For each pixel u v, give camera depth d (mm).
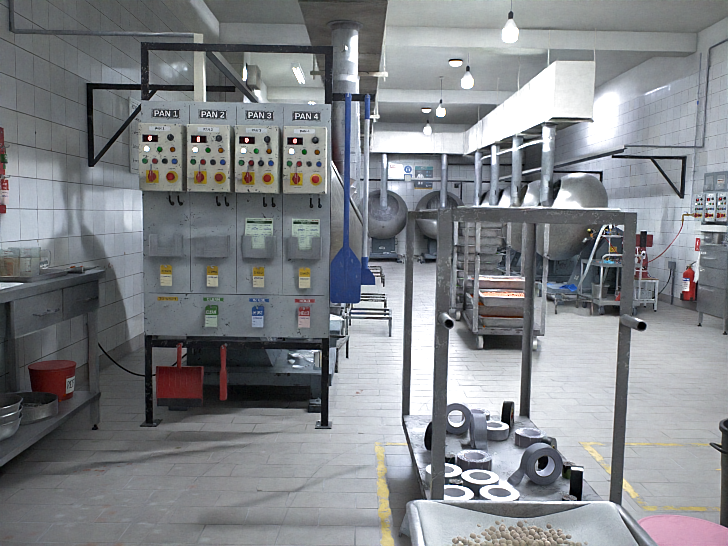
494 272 7429
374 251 16770
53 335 4080
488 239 7397
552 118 8628
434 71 11273
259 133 3388
